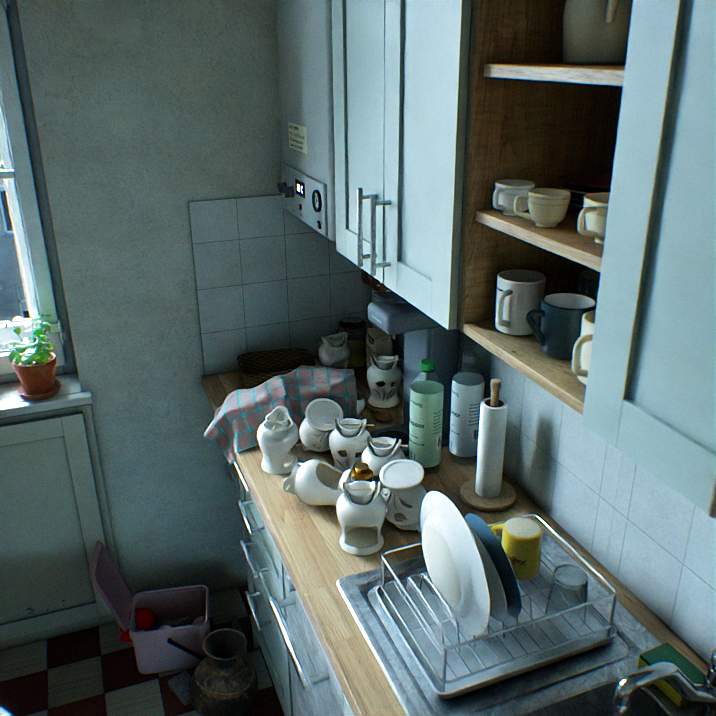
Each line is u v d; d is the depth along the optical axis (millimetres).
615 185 856
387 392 2199
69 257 2150
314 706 1747
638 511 1409
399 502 1588
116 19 1972
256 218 2310
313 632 1631
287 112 2088
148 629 2527
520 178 1237
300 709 1923
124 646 2535
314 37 1785
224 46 2099
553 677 1273
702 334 777
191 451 2530
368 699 1228
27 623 2489
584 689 1242
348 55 1583
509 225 1138
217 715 2170
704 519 1250
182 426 2483
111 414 2373
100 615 2585
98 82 2011
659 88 770
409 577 1465
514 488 1813
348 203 1719
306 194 2001
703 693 1110
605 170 1296
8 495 2309
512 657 1268
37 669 2438
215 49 2093
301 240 2393
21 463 2287
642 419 873
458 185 1220
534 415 1703
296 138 2042
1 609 2442
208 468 2579
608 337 909
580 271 1310
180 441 2500
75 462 2345
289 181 2137
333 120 1790
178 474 2543
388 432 2034
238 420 1994
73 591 2519
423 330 1867
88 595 2547
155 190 2172
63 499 2383
